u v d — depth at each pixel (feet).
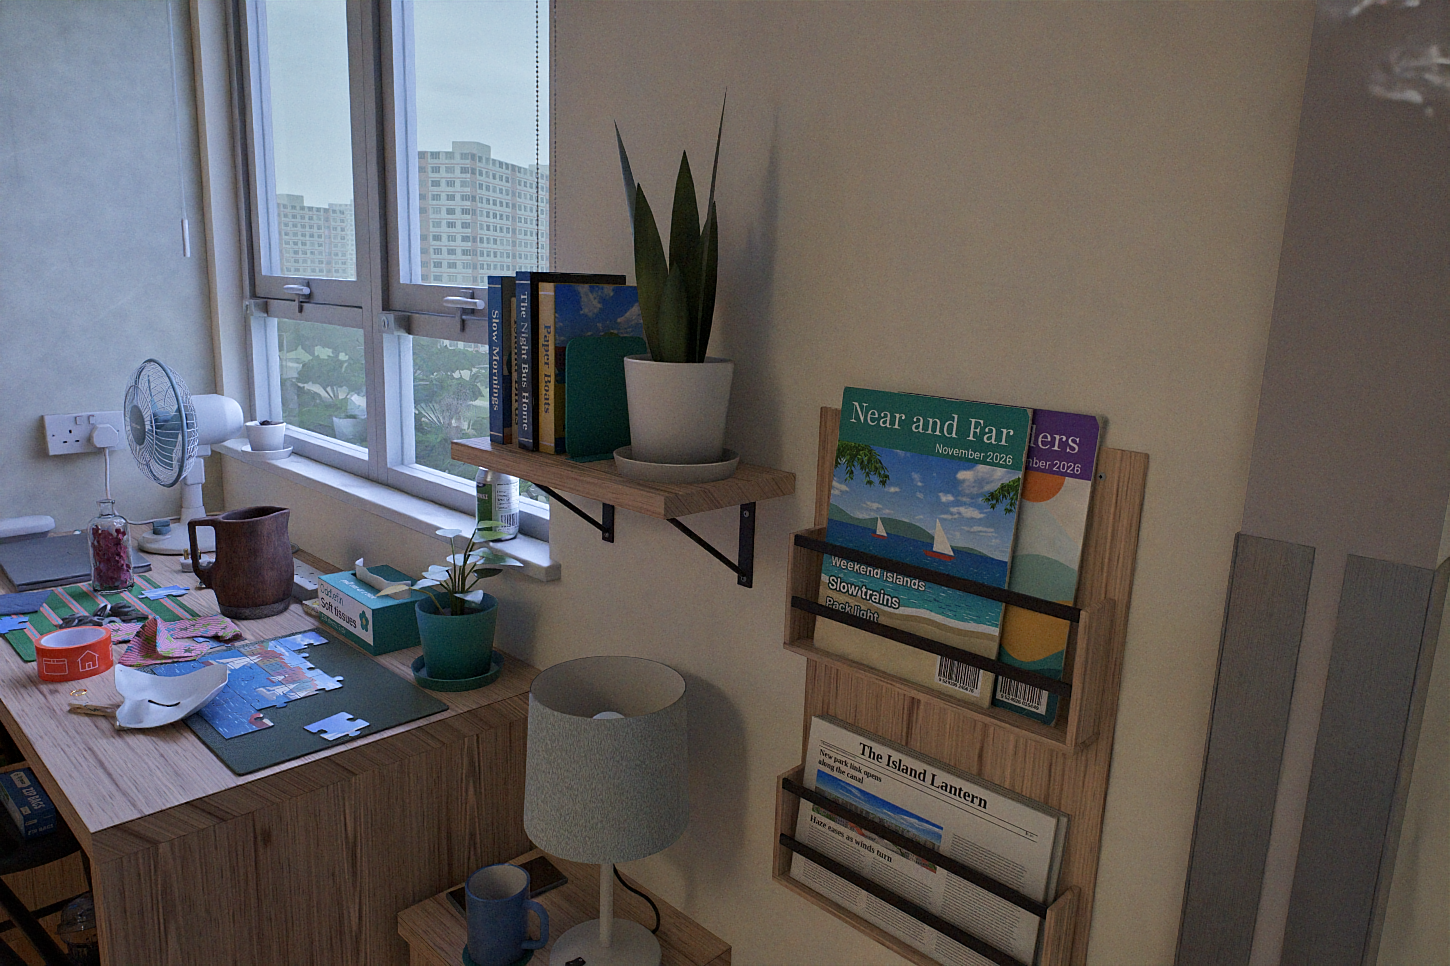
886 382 3.270
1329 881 2.314
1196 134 2.513
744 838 4.027
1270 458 2.303
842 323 3.368
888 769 3.338
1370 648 2.197
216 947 3.782
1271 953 2.435
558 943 4.054
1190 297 2.570
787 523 3.655
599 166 4.160
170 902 3.628
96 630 4.818
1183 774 2.733
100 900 3.478
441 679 4.676
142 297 7.201
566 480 3.484
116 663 4.814
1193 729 2.698
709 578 3.987
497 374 3.917
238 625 5.379
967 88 2.941
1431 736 2.312
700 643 4.073
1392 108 2.060
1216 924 2.511
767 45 3.452
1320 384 2.213
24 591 5.793
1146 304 2.651
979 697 2.981
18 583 5.758
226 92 7.235
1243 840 2.440
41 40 6.528
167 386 7.418
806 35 3.330
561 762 3.543
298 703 4.421
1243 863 2.446
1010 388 2.959
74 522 7.122
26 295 6.696
